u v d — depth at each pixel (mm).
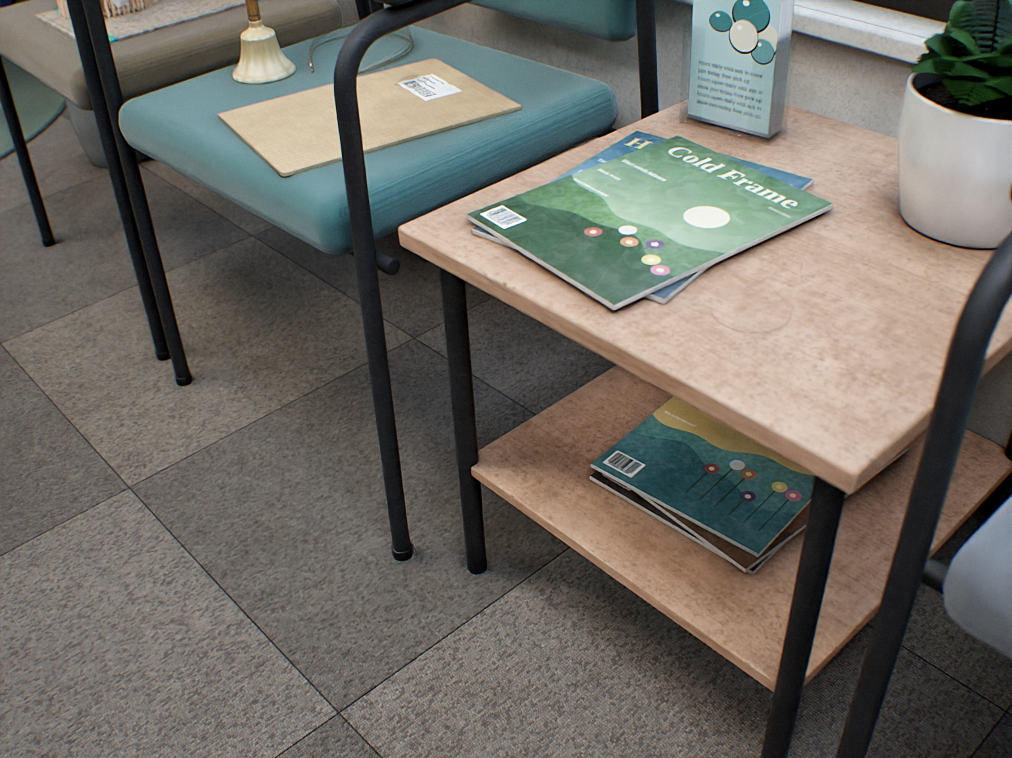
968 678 1082
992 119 820
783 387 754
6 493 1400
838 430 712
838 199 987
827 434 709
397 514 1224
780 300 848
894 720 1047
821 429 714
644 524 1058
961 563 621
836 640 926
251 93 1284
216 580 1255
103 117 1406
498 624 1181
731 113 1113
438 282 1793
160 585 1251
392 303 1746
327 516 1337
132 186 1390
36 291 1840
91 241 1984
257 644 1172
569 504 1088
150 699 1115
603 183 1013
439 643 1162
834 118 1215
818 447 699
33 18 1625
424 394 1538
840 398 741
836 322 819
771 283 870
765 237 918
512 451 1161
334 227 1034
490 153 1143
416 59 1352
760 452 1116
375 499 1359
